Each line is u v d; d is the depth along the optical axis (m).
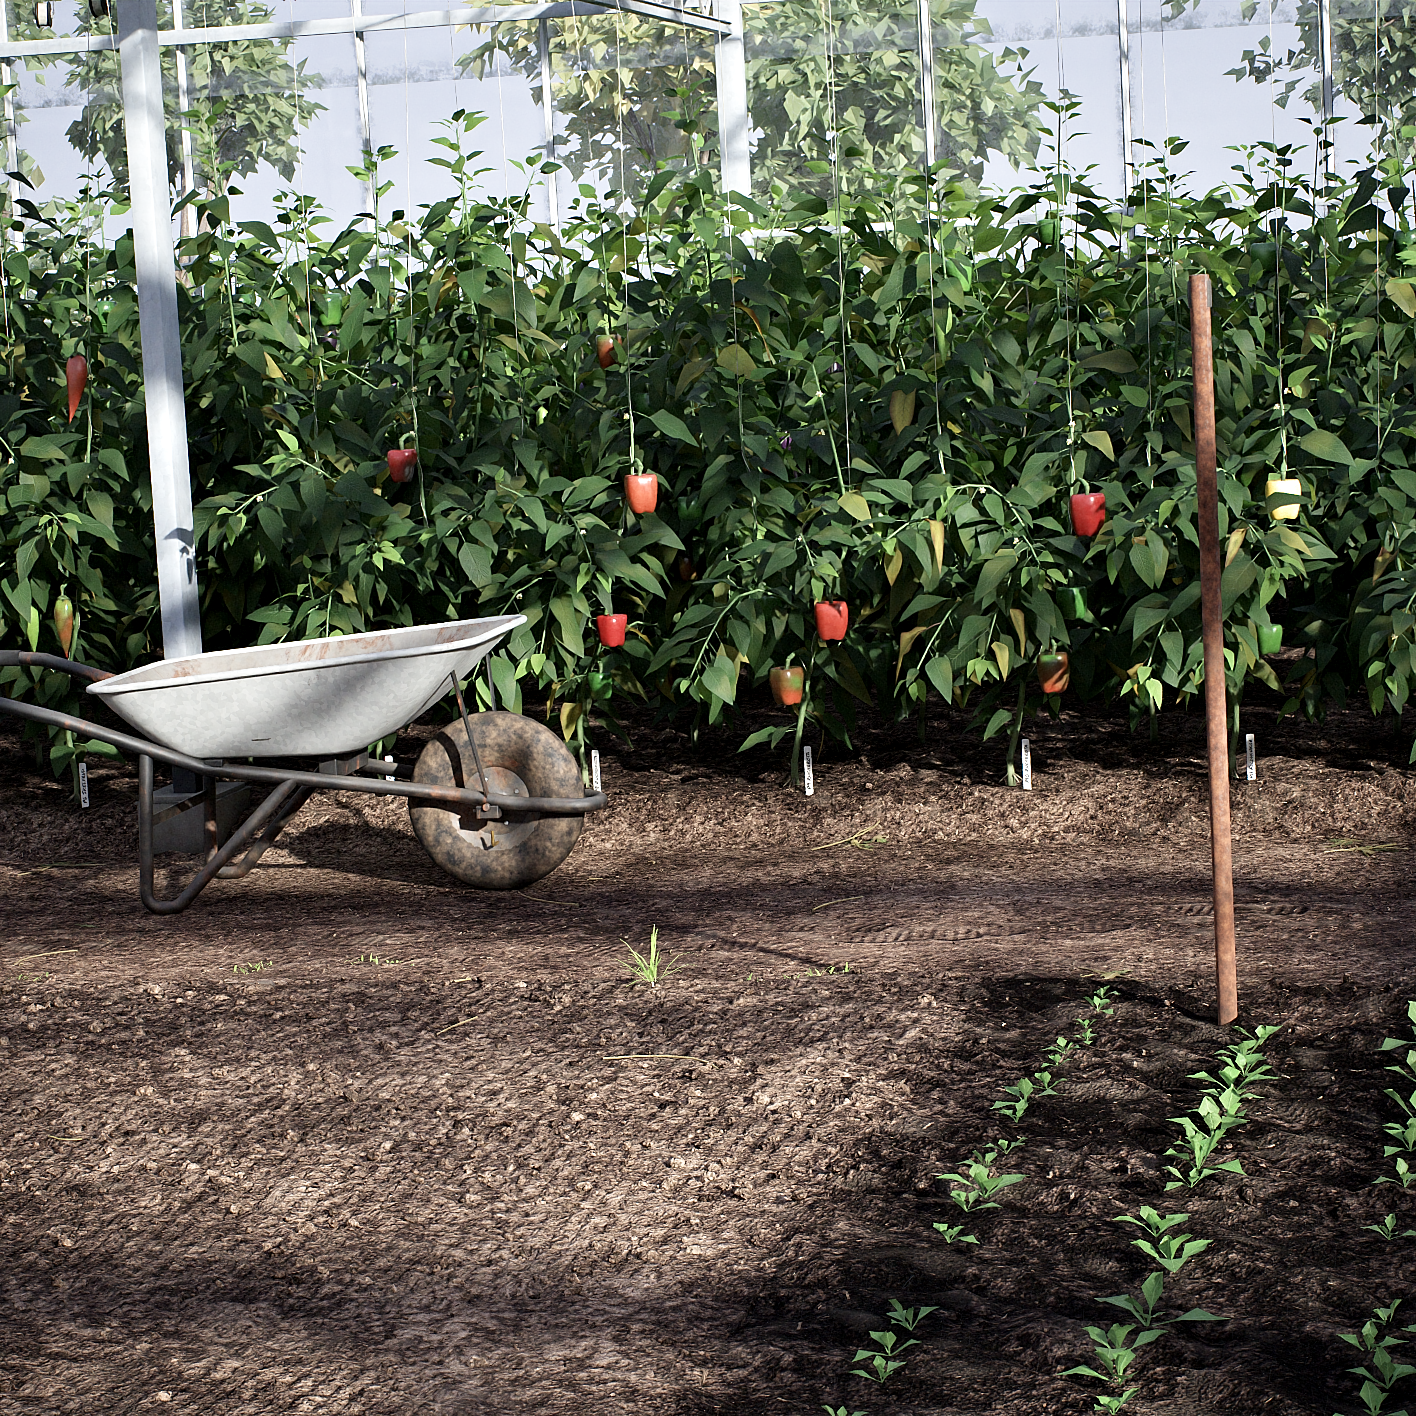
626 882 7.868
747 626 8.208
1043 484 8.263
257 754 7.748
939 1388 3.927
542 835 7.817
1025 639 8.057
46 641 9.700
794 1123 5.147
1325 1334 4.026
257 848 8.181
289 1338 4.213
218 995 6.310
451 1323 4.230
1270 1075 5.363
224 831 8.639
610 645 8.464
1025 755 8.361
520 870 7.834
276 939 7.411
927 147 14.561
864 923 7.229
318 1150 5.142
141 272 8.530
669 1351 4.099
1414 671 7.739
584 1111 5.322
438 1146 5.156
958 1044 5.658
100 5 9.241
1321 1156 4.798
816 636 8.467
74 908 7.932
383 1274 4.477
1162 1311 4.132
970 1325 4.151
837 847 8.200
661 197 9.997
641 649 8.613
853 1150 4.960
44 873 8.460
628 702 10.512
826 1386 3.978
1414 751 8.125
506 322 9.181
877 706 9.961
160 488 8.590
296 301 9.378
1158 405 8.788
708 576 8.576
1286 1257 4.323
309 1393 4.000
